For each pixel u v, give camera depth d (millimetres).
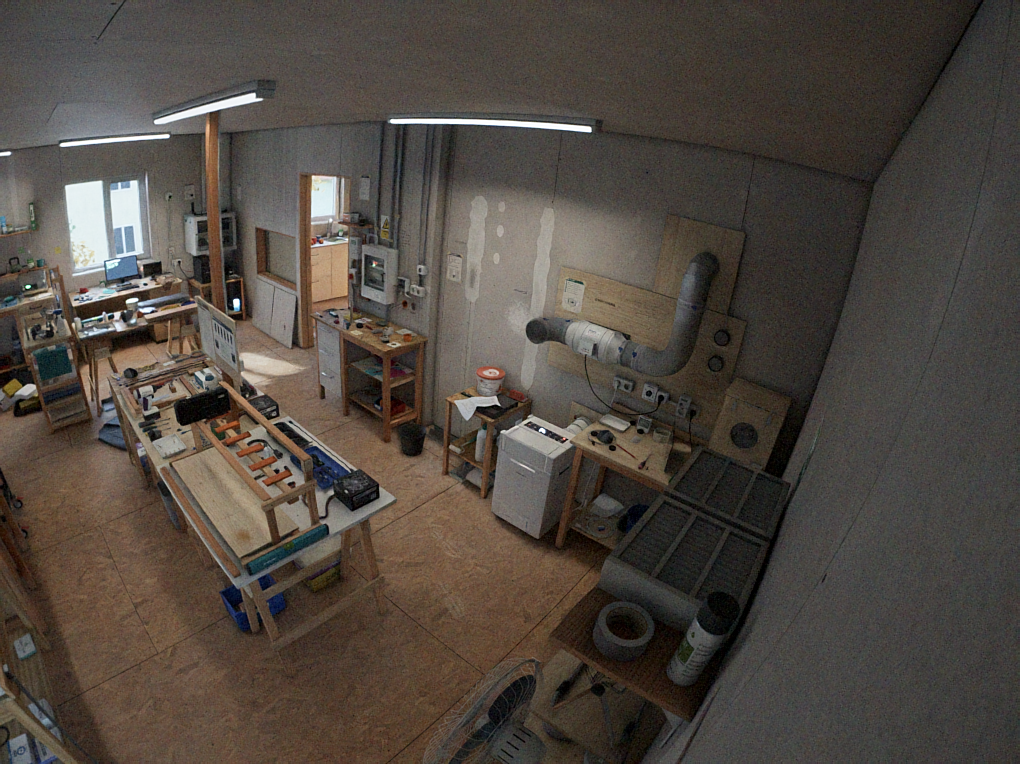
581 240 3013
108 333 3563
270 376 4898
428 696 2087
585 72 1030
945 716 91
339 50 941
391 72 1255
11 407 3574
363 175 3971
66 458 3134
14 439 3170
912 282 417
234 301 6144
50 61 669
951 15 275
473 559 2996
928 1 272
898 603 171
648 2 498
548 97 1563
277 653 1998
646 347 2779
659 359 2688
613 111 1693
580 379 3310
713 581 909
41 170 3866
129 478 3113
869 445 400
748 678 449
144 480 3032
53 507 2640
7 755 1099
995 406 145
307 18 667
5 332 4069
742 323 2509
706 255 2470
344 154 4215
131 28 581
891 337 467
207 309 2253
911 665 129
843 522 380
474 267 3616
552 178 3007
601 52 810
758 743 263
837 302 2162
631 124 2054
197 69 1035
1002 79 189
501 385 3604
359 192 4058
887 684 139
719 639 699
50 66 708
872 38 398
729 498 1169
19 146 3240
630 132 2483
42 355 3091
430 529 3202
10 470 2829
